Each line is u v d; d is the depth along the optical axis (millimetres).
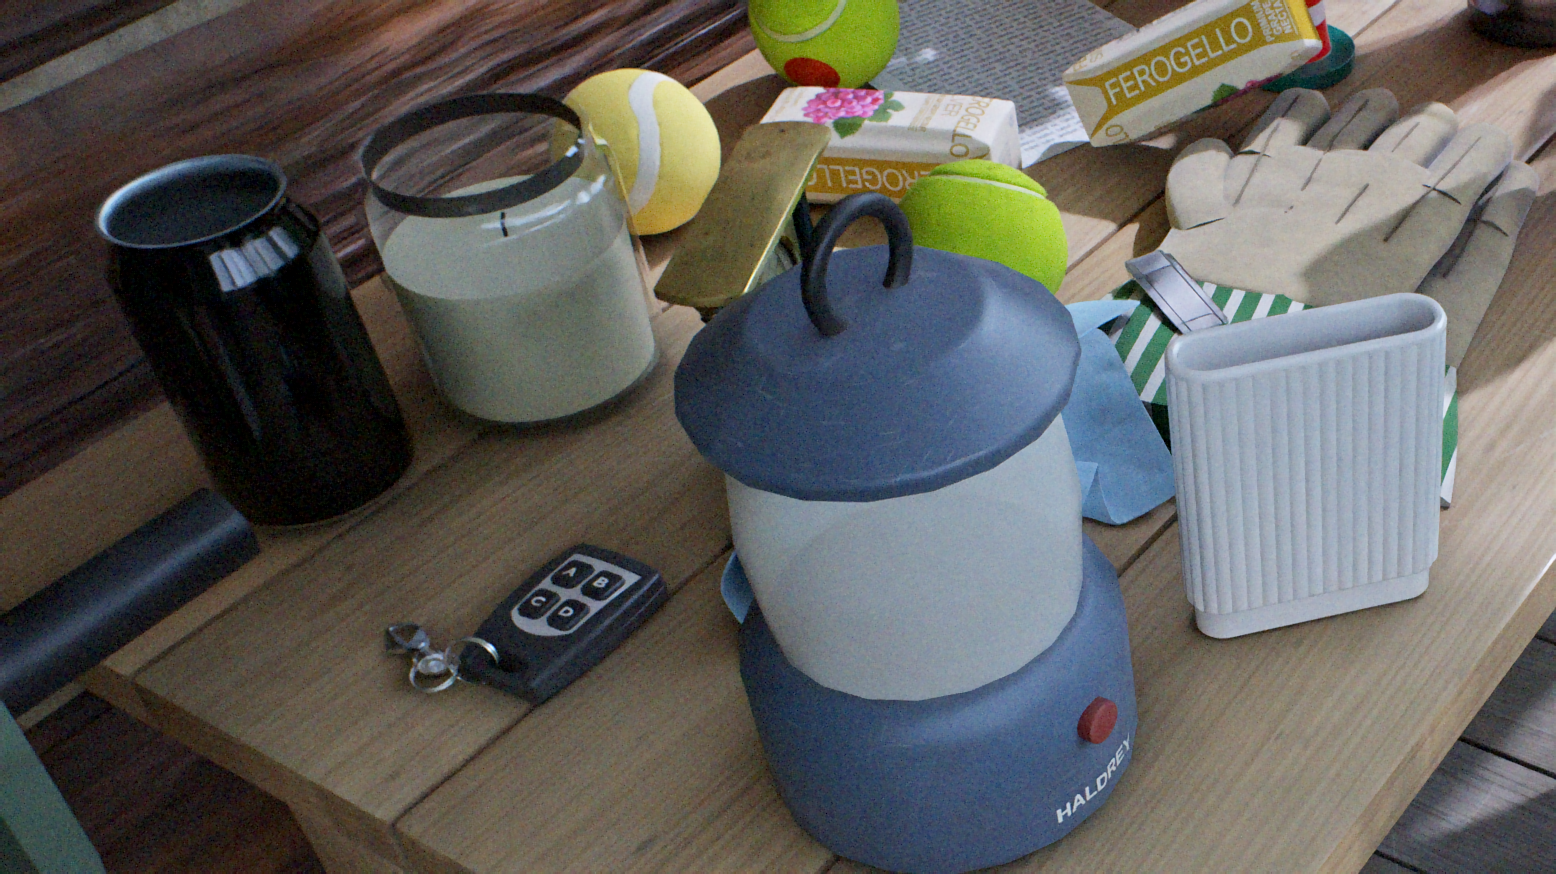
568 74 917
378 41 826
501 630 619
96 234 748
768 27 860
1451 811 1516
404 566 662
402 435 685
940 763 517
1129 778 581
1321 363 554
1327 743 589
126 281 605
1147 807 572
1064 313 501
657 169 773
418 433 717
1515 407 710
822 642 503
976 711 515
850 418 457
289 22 790
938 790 524
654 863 562
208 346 615
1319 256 742
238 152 787
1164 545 659
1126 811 571
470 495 689
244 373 624
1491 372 726
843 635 497
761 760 590
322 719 609
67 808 361
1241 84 807
